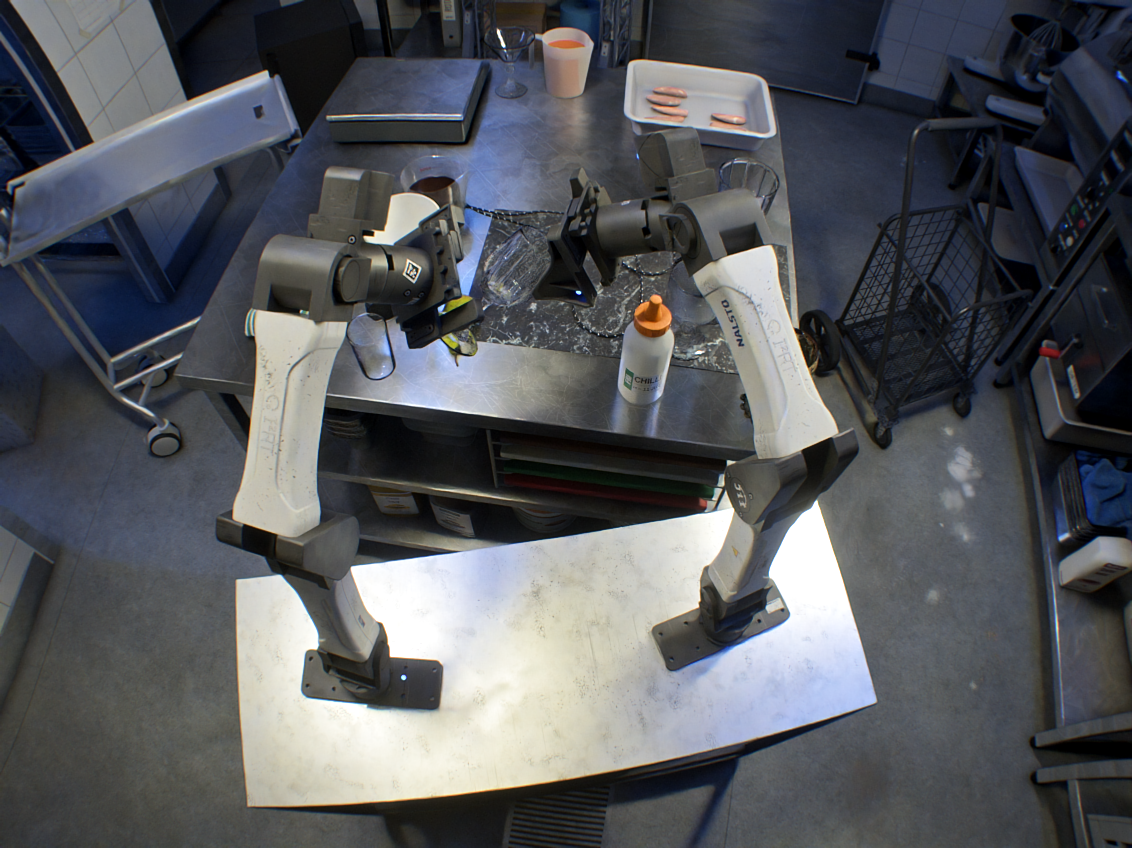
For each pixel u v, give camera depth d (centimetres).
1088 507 165.2
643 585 102.1
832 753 163.9
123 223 201.3
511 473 136.8
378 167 139.3
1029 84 232.3
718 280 60.3
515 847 152.8
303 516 57.5
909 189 161.8
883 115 306.4
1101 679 152.9
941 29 264.5
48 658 169.3
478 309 67.8
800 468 59.6
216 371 113.0
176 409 214.6
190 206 240.0
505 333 116.8
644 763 89.0
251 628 97.2
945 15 257.9
